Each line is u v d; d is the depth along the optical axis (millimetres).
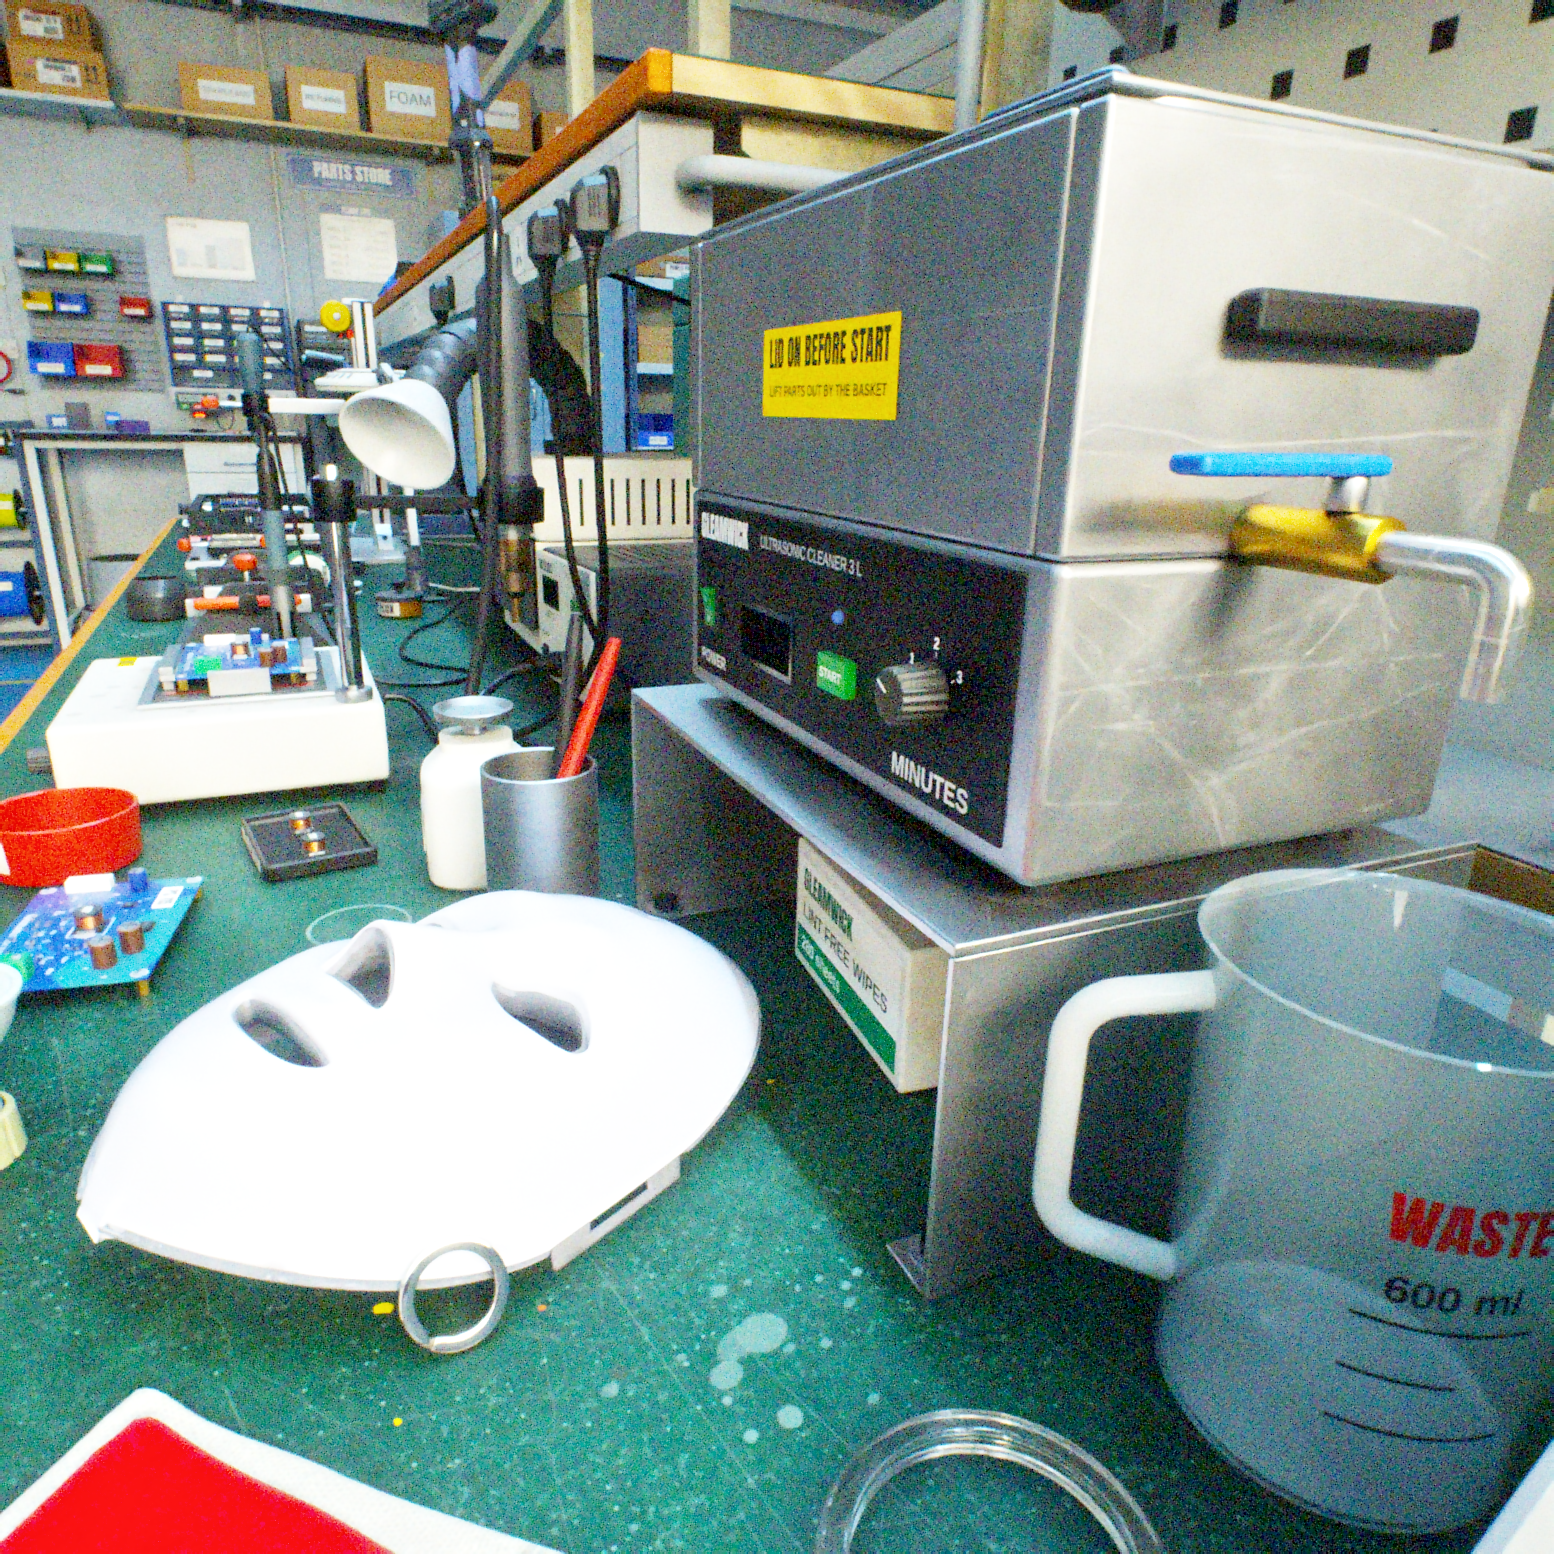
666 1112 361
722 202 923
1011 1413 284
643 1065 360
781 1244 340
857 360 340
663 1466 268
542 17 1630
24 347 4382
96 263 4259
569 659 524
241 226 4552
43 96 3949
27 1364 291
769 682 429
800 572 392
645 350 4962
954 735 311
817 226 354
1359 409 287
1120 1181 340
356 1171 300
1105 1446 276
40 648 4619
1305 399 278
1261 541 273
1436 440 303
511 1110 325
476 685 691
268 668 712
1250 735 308
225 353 4521
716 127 681
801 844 499
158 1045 344
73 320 4418
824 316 357
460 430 4723
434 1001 344
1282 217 258
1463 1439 242
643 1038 365
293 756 697
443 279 1339
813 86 637
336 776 711
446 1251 301
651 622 895
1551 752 466
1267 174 253
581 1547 248
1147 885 322
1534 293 301
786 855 598
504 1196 314
